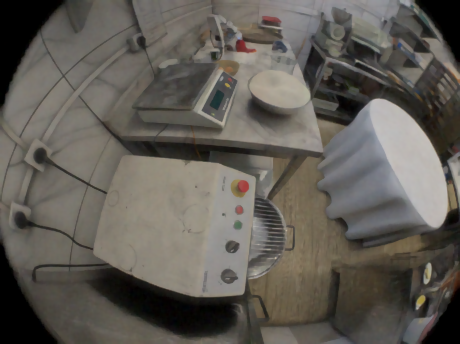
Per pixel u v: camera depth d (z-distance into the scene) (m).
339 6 0.724
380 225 0.749
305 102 0.421
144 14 0.347
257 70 0.640
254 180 0.503
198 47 0.812
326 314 0.833
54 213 0.222
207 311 0.324
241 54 0.733
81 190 0.334
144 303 0.272
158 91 0.410
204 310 0.327
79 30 0.145
